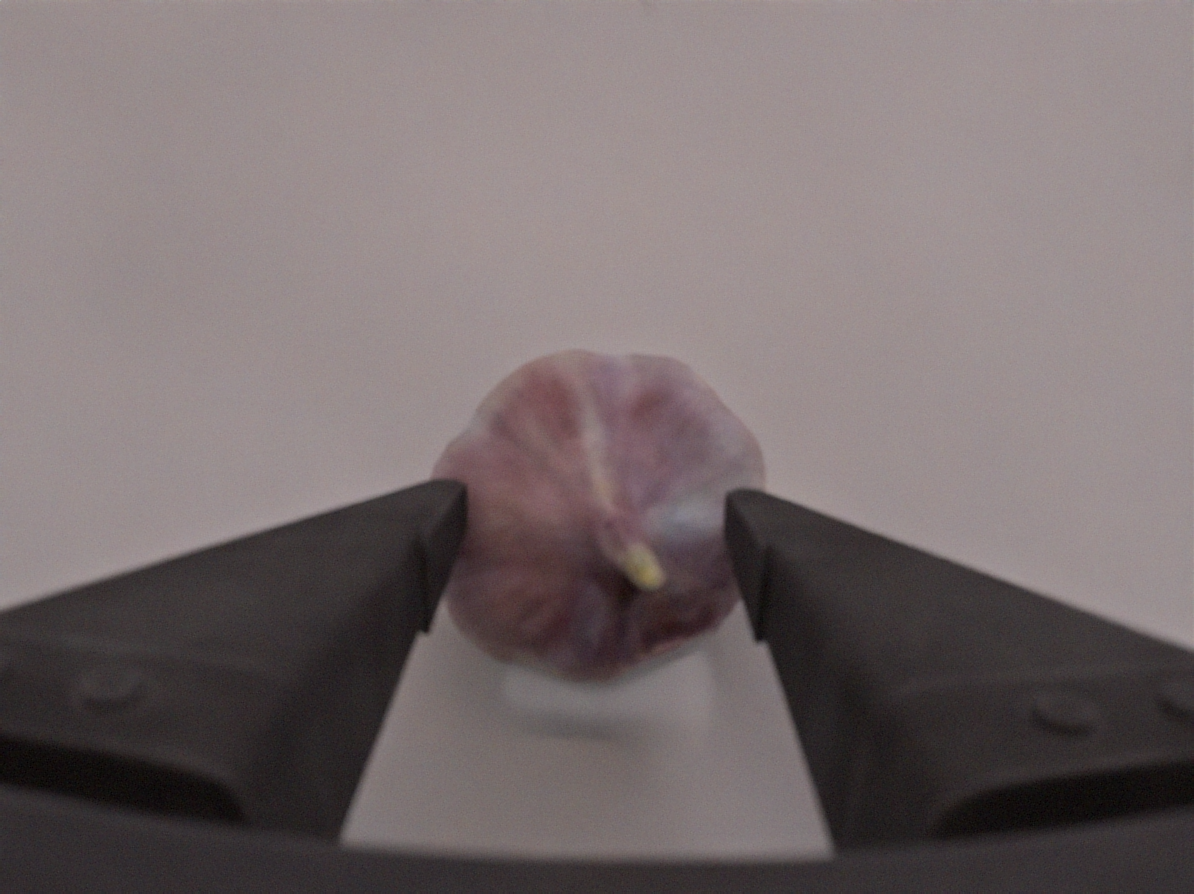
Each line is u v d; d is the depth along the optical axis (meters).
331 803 0.059
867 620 0.068
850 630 0.067
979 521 0.164
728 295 0.170
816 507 0.163
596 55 0.180
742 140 0.178
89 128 0.170
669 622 0.126
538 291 0.168
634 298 0.169
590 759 0.151
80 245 0.164
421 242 0.169
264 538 0.084
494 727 0.151
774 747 0.153
